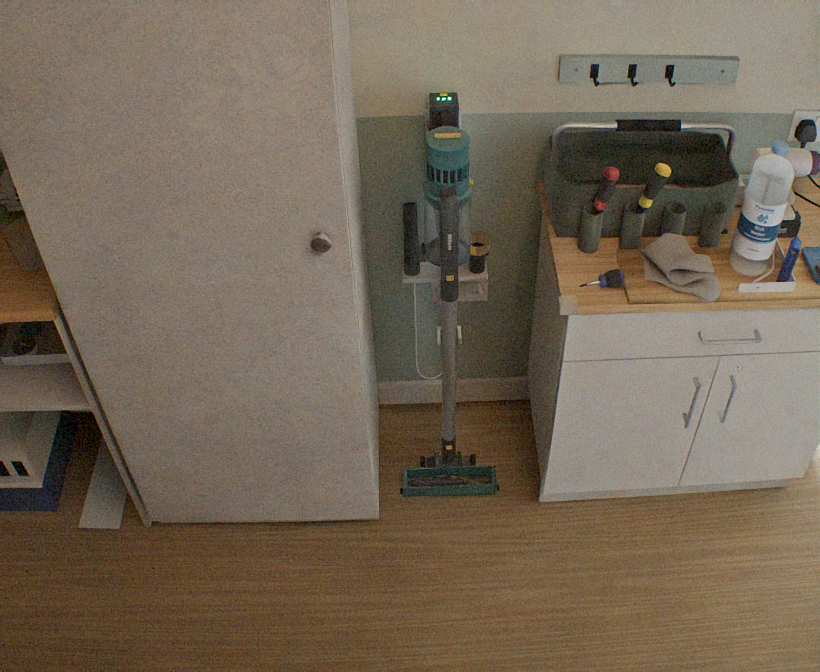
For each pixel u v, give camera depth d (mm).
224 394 1996
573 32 1874
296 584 2318
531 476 2535
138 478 2222
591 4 1826
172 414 2043
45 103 1446
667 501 2463
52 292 1832
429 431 2651
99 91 1437
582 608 2252
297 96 1464
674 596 2263
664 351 1977
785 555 2327
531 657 2164
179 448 2135
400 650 2187
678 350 1976
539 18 1850
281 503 2310
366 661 2168
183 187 1588
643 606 2248
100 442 2641
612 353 1976
